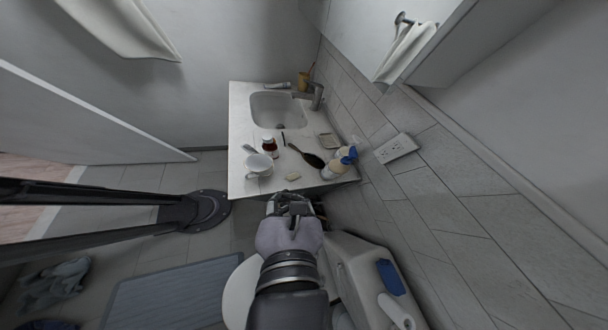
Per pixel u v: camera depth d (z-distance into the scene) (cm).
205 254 88.1
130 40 44.3
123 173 105.0
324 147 52.8
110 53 49.7
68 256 76.1
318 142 54.7
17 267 69.3
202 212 89.8
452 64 17.2
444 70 17.9
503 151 17.6
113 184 99.6
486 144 18.9
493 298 21.1
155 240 87.1
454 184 22.9
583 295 14.2
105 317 67.1
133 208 94.1
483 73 17.8
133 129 71.9
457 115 21.2
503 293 19.9
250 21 48.4
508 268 18.9
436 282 29.8
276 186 40.5
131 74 57.4
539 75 14.3
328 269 65.6
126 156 96.9
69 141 73.5
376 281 35.5
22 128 61.0
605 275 12.9
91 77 55.8
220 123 97.1
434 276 30.0
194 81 65.1
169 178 109.6
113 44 43.2
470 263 23.1
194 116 86.3
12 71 40.4
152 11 42.0
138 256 81.6
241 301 51.0
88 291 70.8
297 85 78.1
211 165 122.9
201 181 113.3
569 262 14.5
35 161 98.4
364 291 33.8
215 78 65.5
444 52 15.3
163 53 48.9
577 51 12.4
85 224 84.8
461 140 20.7
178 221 83.4
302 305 7.7
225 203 103.6
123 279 75.2
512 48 15.4
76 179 96.8
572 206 14.1
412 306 34.0
